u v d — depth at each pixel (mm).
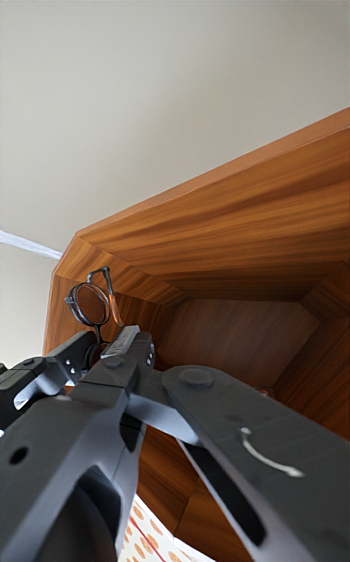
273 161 65
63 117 174
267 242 118
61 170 244
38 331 745
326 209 82
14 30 122
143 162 214
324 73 123
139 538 574
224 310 340
